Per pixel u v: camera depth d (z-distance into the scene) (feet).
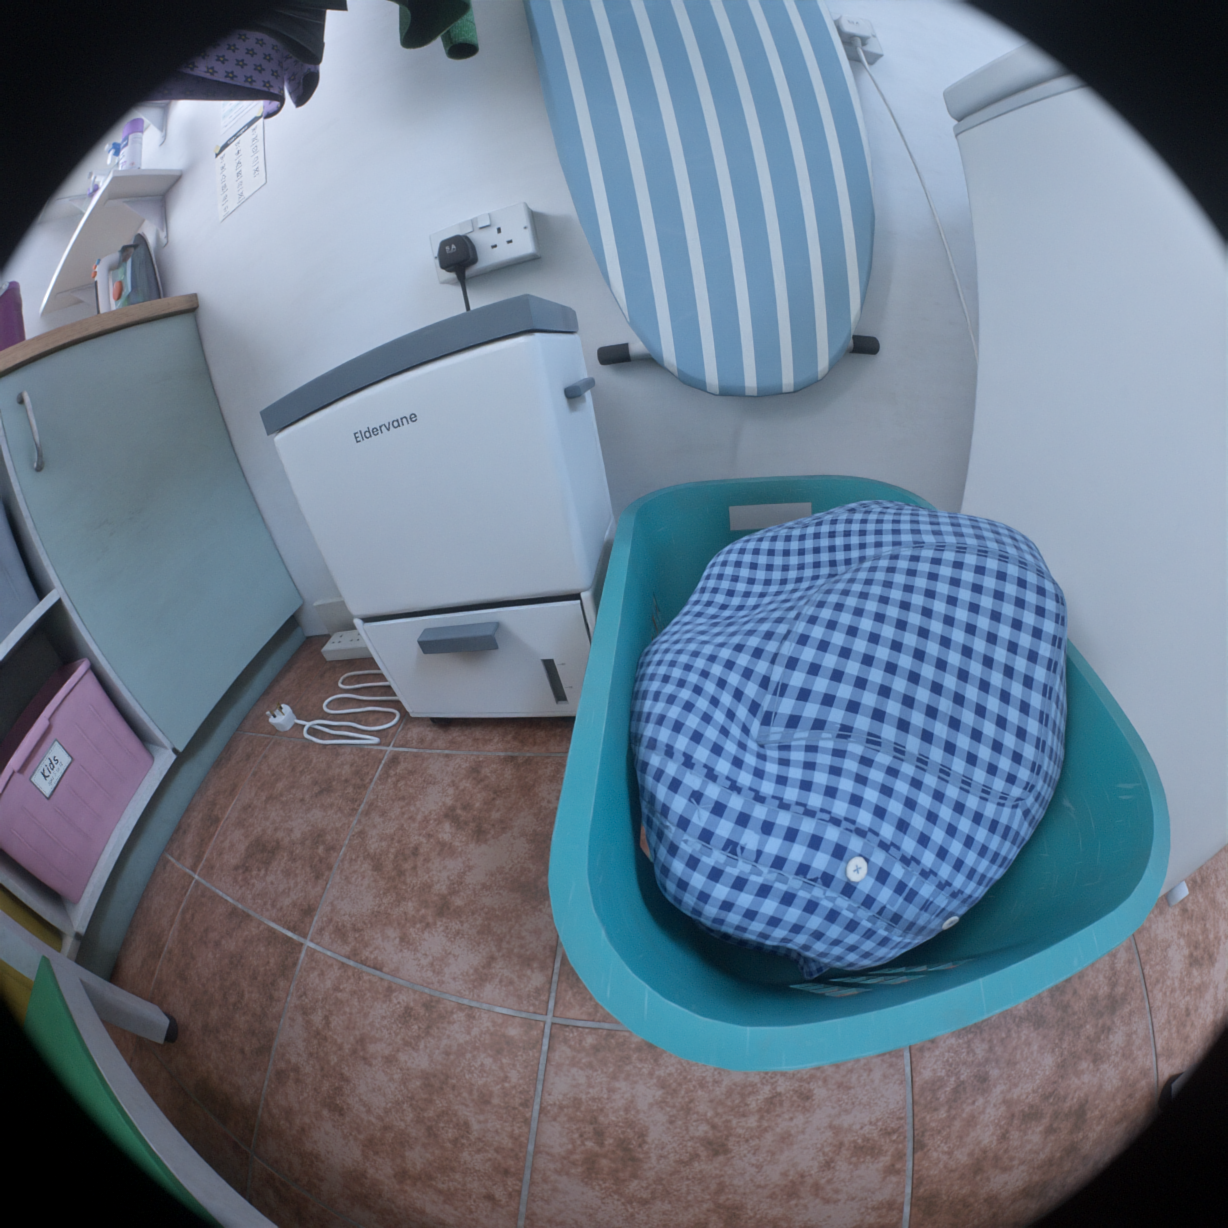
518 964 1.095
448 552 1.337
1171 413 0.338
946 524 0.758
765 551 1.068
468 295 1.557
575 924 0.490
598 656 0.927
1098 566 0.766
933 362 1.513
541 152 1.078
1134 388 0.439
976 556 0.654
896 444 1.831
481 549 1.323
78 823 0.805
